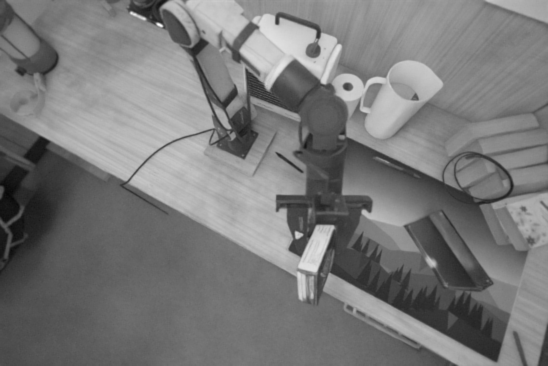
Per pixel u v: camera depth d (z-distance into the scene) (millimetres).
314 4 769
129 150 825
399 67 686
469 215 768
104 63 909
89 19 958
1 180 1643
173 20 406
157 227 1669
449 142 801
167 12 402
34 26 950
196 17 395
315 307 1548
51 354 1487
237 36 392
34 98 844
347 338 1505
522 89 697
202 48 498
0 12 727
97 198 1718
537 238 669
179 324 1525
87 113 859
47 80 891
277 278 1590
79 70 902
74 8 971
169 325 1524
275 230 761
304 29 653
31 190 1732
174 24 414
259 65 396
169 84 887
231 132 665
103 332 1515
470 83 749
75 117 855
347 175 800
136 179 801
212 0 394
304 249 478
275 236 756
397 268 730
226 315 1537
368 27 751
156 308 1547
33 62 847
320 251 455
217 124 669
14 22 768
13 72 900
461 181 784
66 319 1532
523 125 724
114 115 857
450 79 767
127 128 845
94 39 935
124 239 1650
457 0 599
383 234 754
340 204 385
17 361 1479
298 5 796
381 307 708
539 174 686
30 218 1685
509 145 709
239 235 757
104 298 1561
